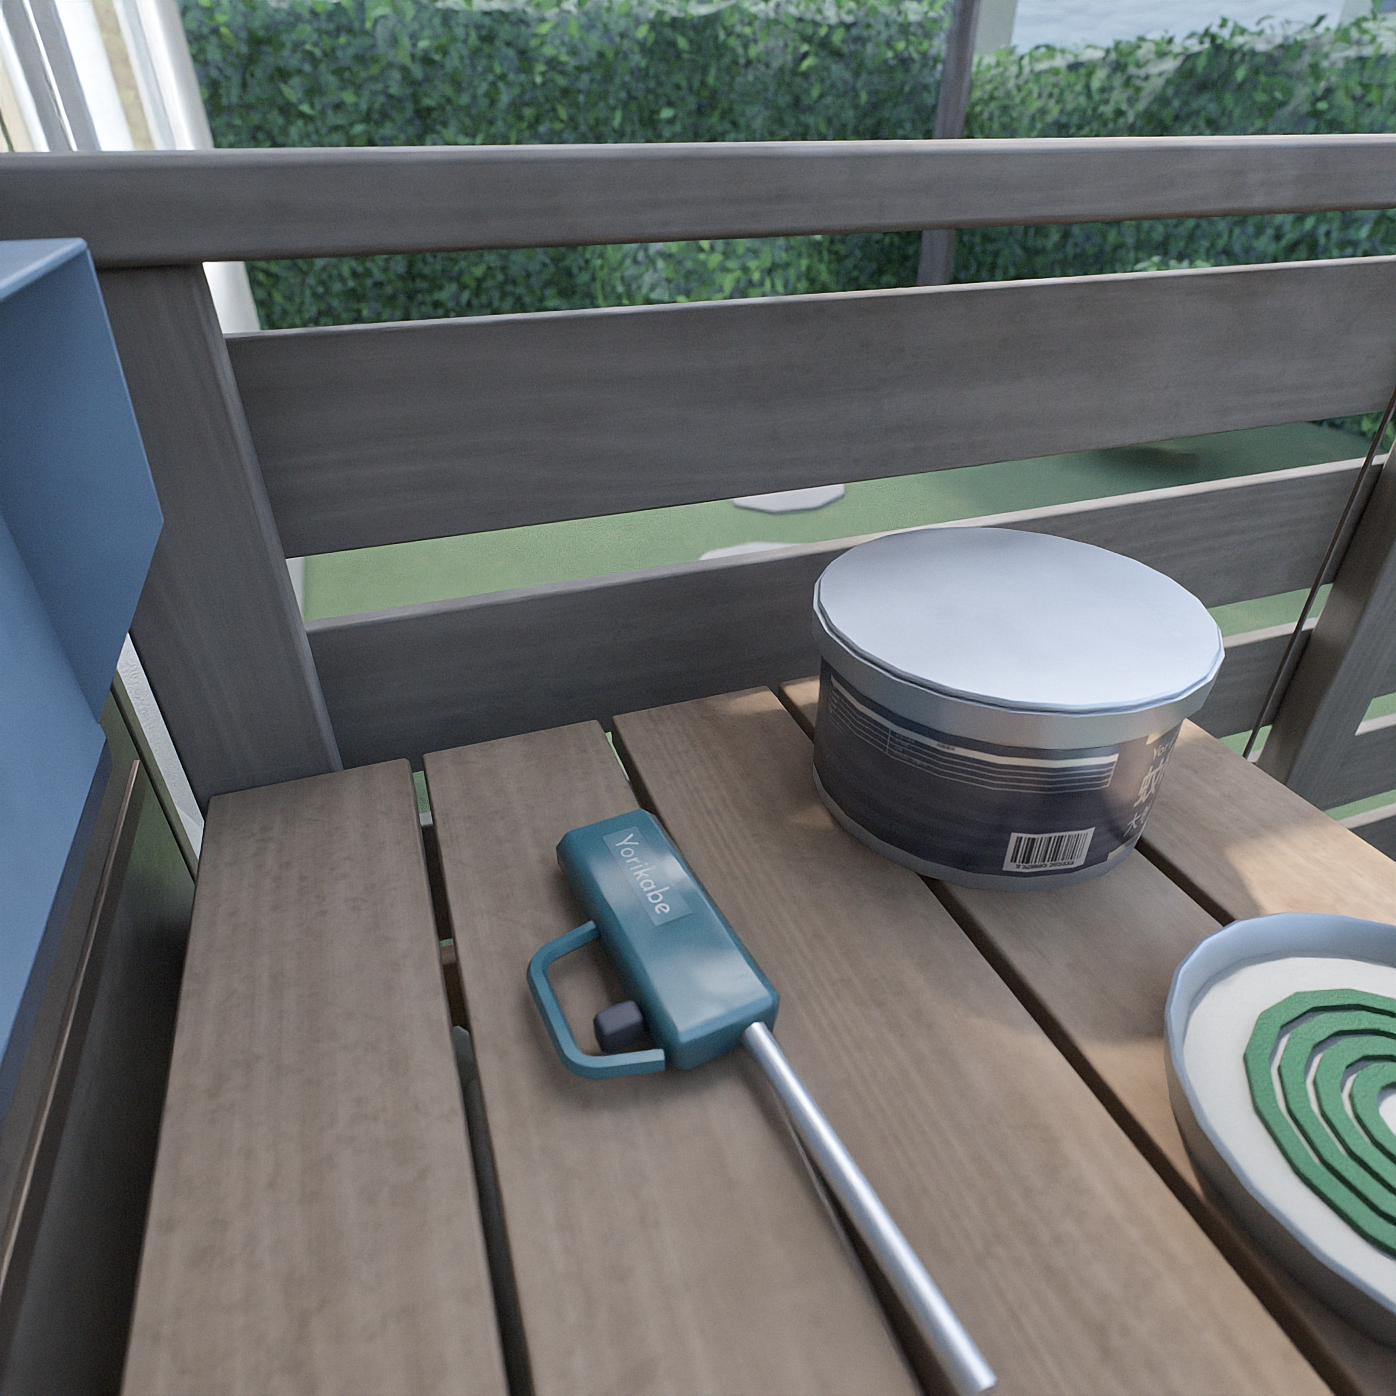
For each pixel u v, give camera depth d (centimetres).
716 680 53.2
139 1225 32.9
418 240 32.3
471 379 39.7
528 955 34.0
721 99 502.4
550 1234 25.6
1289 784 75.9
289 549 40.8
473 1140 43.4
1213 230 394.4
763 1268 24.8
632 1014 29.8
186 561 36.5
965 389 48.7
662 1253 25.1
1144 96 429.8
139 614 37.0
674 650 51.0
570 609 47.4
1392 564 64.7
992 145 38.0
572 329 40.1
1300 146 42.9
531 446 42.2
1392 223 330.4
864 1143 27.8
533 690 49.2
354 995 32.5
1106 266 459.5
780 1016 31.7
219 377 33.7
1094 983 32.9
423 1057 30.4
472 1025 31.5
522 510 43.7
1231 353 53.7
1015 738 32.0
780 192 35.8
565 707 50.5
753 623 52.0
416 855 38.6
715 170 34.5
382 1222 25.9
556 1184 26.8
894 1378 22.6
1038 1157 27.4
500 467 42.2
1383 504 63.9
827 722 39.4
